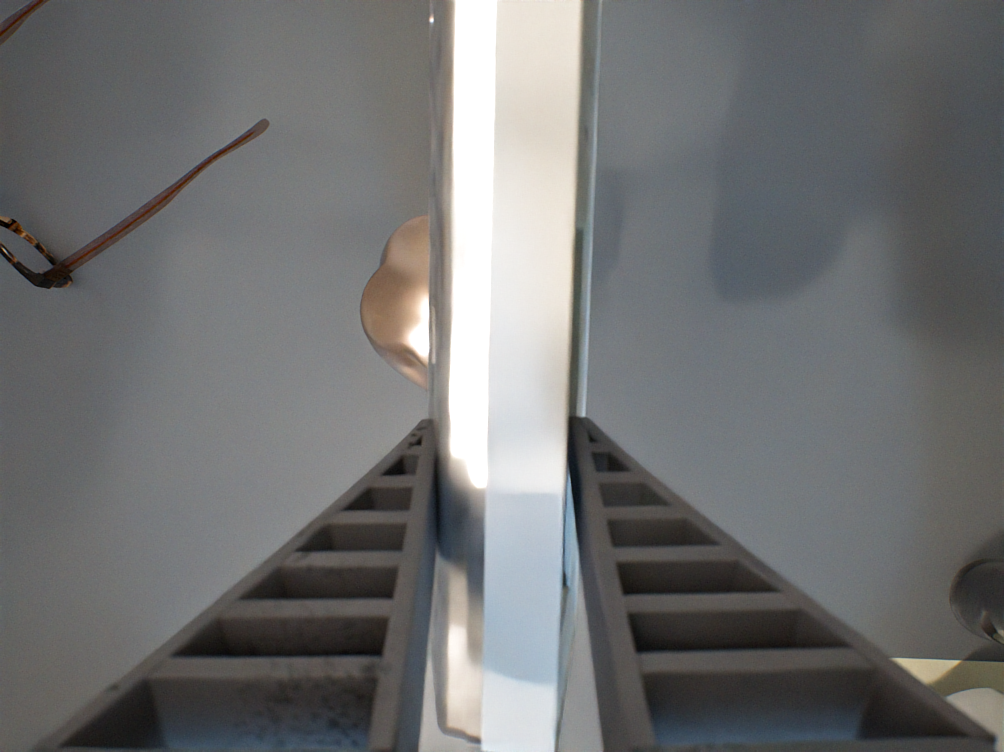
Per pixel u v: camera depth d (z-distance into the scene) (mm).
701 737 106
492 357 130
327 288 457
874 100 443
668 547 124
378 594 125
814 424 425
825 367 428
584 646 422
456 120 132
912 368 425
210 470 450
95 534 451
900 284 430
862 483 420
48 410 462
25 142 484
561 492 131
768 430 427
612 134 454
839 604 414
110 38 488
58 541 453
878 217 435
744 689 102
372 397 447
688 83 453
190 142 475
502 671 140
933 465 418
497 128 123
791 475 423
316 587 124
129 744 101
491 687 141
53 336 468
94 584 448
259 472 447
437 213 148
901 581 412
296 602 114
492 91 123
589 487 141
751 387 430
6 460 461
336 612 112
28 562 453
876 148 440
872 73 445
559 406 129
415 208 458
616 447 155
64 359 465
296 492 444
